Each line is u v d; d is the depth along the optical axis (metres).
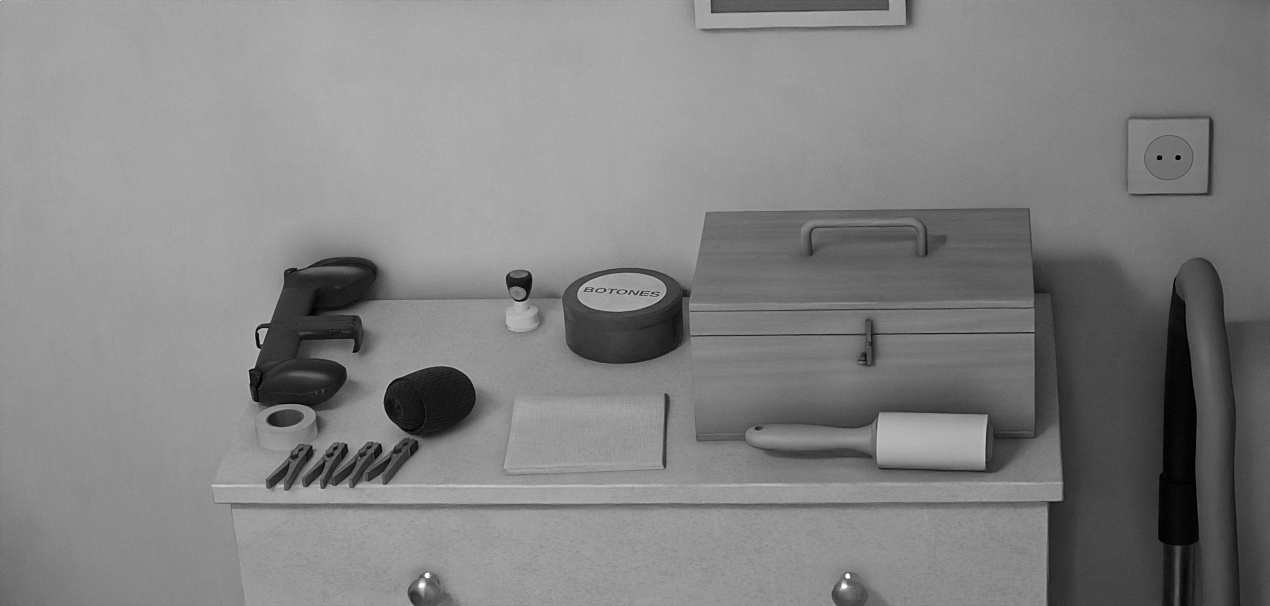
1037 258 3.036
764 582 2.774
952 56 2.946
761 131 3.003
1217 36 2.906
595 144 3.028
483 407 2.883
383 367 2.974
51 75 3.053
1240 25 2.899
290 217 3.100
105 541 3.308
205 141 3.070
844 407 2.763
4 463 3.275
